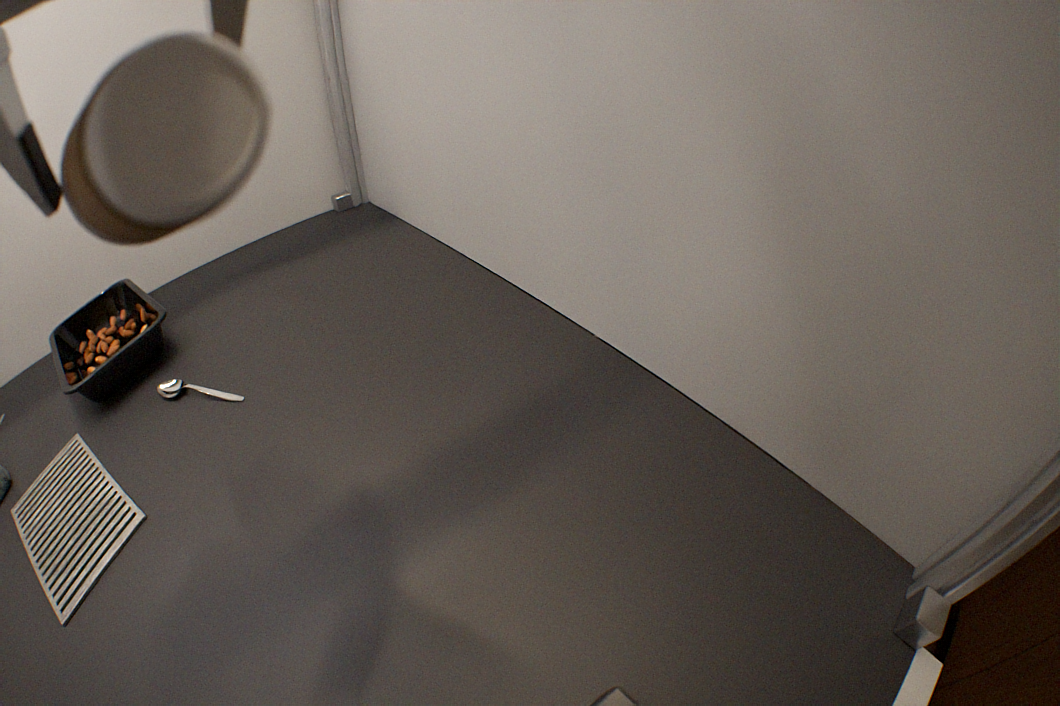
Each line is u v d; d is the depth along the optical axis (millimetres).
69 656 167
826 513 250
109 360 340
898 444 197
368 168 653
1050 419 103
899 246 158
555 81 290
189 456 313
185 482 293
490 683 196
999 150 90
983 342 132
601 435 320
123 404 363
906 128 126
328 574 244
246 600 226
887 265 168
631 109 254
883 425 203
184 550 248
